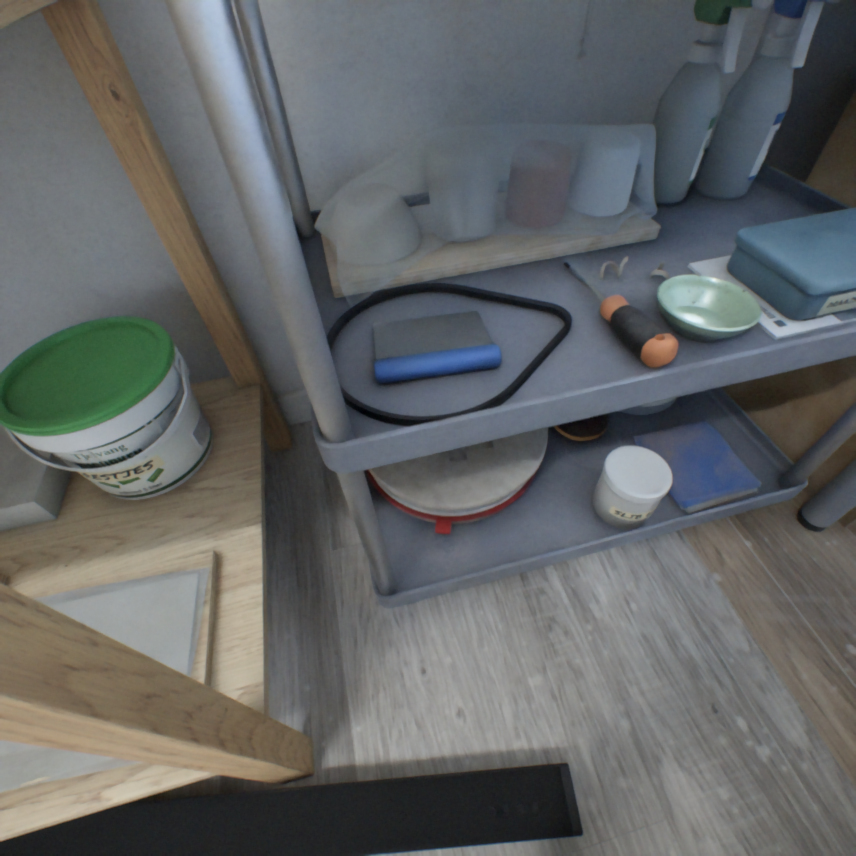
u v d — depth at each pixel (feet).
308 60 1.949
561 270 1.837
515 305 1.701
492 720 2.182
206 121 2.019
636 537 2.282
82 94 1.856
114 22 1.729
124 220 2.227
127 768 1.588
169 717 1.055
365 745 2.145
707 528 2.751
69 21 1.512
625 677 2.269
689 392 1.432
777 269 1.520
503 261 1.852
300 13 1.835
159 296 2.545
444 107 2.202
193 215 2.285
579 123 2.408
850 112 2.207
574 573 2.620
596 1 2.040
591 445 2.677
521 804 1.844
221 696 1.337
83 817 1.890
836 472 2.678
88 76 1.620
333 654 2.409
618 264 1.844
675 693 2.213
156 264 2.415
